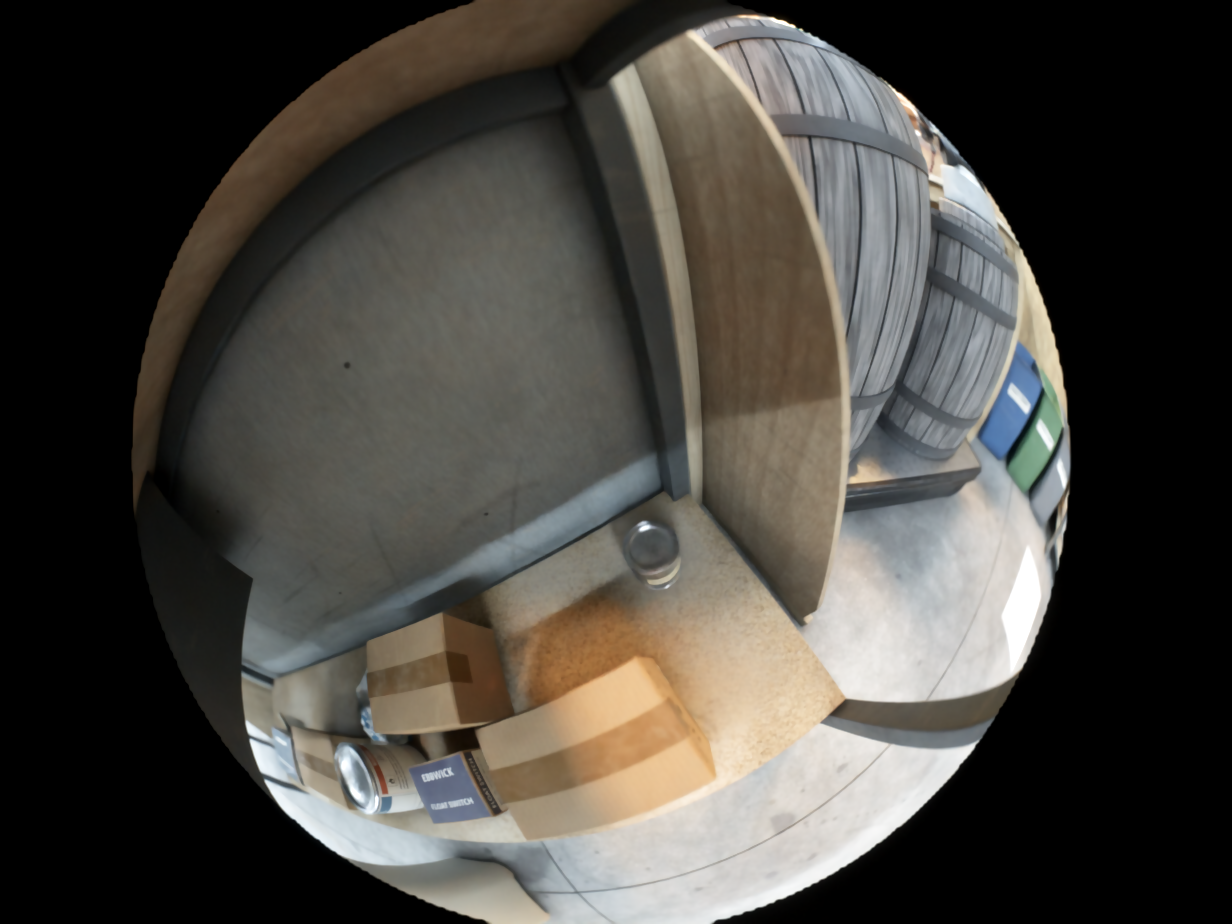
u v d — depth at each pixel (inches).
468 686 12.44
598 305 12.23
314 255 5.36
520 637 17.98
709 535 19.15
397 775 8.34
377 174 4.04
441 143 4.37
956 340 9.11
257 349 5.67
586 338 13.09
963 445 14.98
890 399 18.70
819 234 5.81
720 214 8.53
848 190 6.09
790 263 7.36
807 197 5.23
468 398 12.39
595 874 6.83
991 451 15.60
